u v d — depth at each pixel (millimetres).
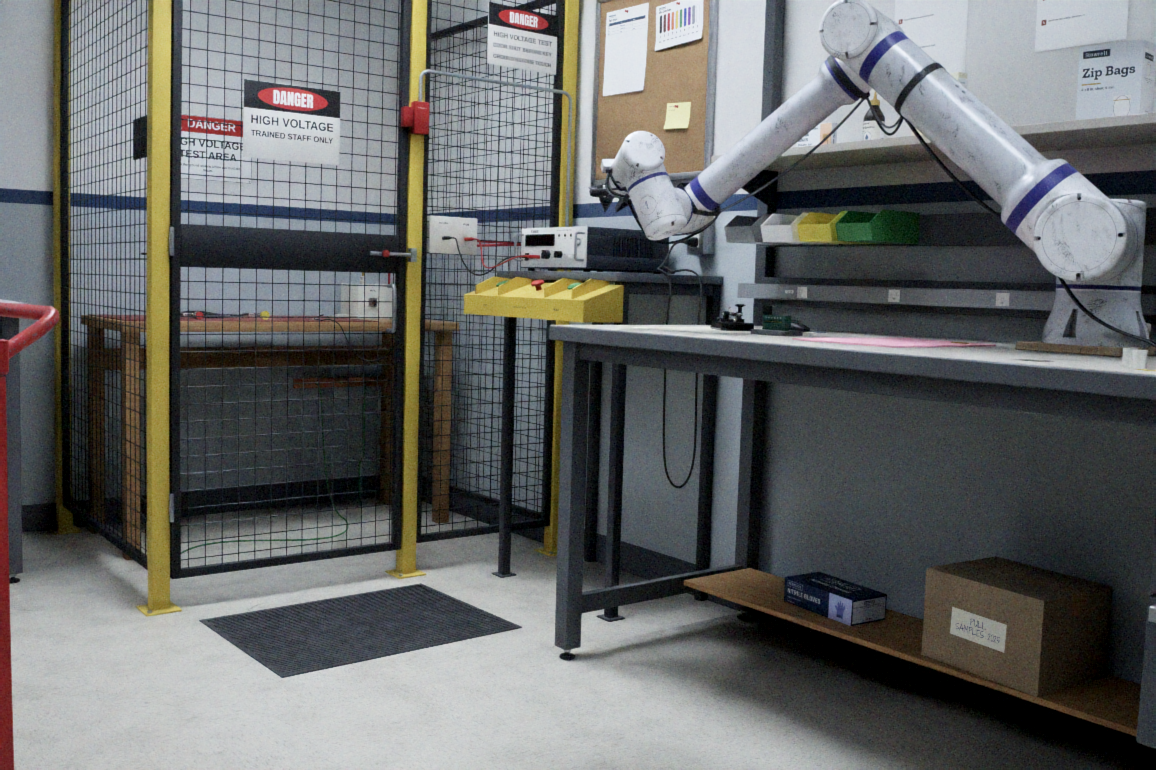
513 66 3721
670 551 3590
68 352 3991
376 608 3241
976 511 2699
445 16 4613
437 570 3709
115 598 3264
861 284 2883
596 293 3099
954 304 2627
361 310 4465
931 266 2783
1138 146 2359
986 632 2335
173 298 3099
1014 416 2611
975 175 2109
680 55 3473
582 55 3886
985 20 2640
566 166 3878
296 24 4507
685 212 2549
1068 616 2268
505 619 3193
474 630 3067
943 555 2776
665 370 3229
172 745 2259
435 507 4434
